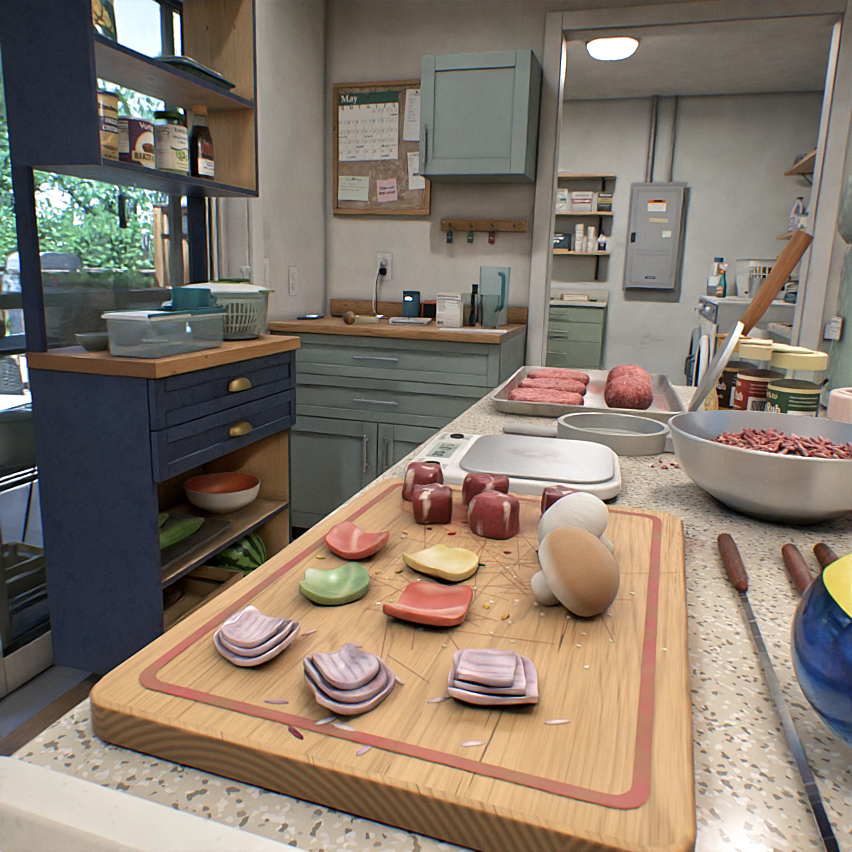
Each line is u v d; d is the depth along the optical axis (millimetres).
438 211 3042
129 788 277
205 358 1721
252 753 274
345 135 3073
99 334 1754
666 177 5497
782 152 5238
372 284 3191
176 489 2235
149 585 1680
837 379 1076
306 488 2821
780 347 856
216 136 2125
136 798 197
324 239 3197
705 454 588
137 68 1672
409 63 2960
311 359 2707
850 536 573
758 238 5392
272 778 273
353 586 399
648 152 5449
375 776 260
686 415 695
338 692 294
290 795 276
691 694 350
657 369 5787
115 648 1749
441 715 295
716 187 5409
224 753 279
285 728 284
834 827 268
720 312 4129
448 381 2557
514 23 2812
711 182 5413
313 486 2810
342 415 2706
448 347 2533
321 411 2729
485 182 2935
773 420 711
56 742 302
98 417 1630
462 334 2495
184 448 1707
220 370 1812
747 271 4790
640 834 235
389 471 718
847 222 1049
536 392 1089
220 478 2299
